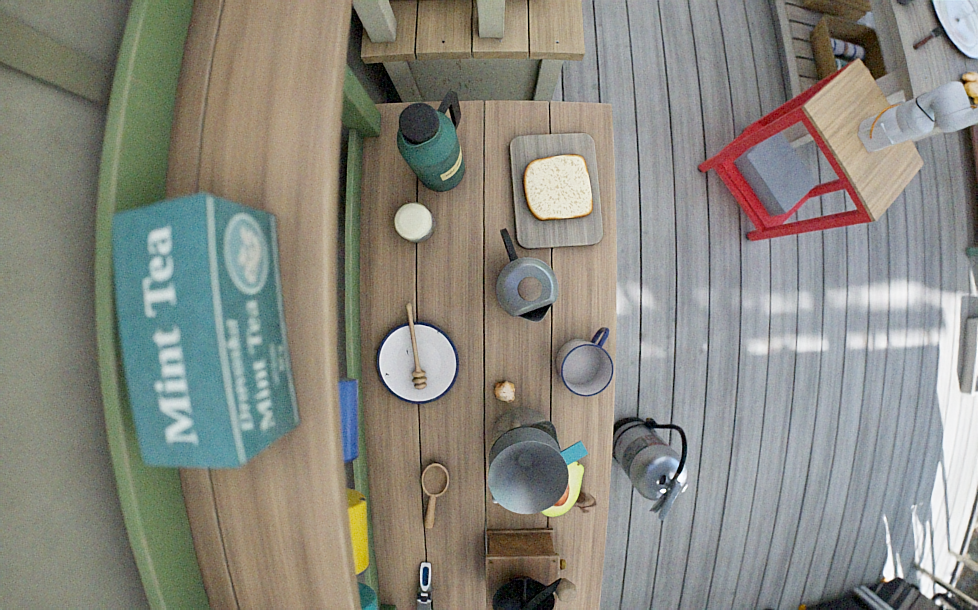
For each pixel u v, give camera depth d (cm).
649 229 164.5
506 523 77.7
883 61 125.6
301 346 26.7
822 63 133.0
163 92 24.6
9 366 16.8
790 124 103.6
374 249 76.1
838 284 165.9
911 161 95.2
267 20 26.1
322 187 26.5
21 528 15.8
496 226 76.2
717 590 169.3
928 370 167.7
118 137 21.1
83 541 20.5
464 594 78.1
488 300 76.6
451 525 77.6
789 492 168.3
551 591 61.0
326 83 26.3
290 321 26.7
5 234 16.4
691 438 166.9
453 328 76.6
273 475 26.9
